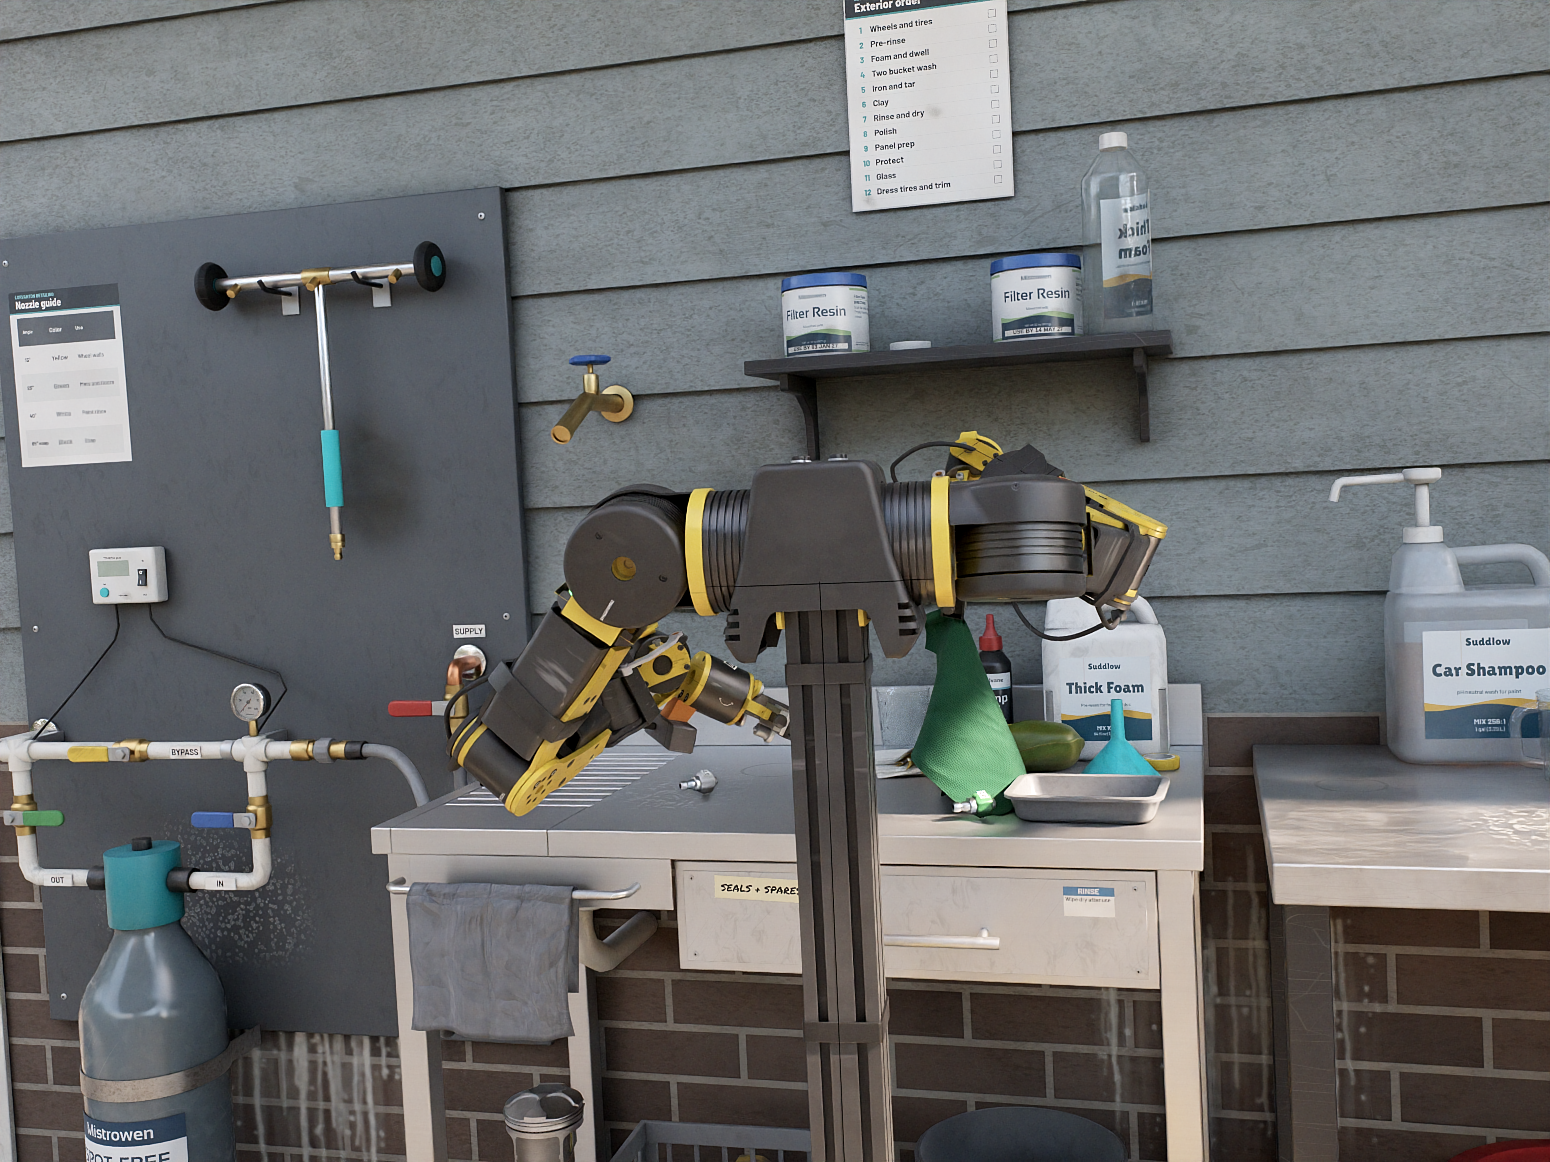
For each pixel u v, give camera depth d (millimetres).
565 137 2158
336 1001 2329
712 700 1475
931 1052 2103
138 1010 2170
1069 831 1538
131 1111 2171
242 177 2301
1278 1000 1902
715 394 2131
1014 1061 2073
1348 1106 1959
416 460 2228
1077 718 1886
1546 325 1834
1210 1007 1996
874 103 2028
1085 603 1896
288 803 2328
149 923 2210
